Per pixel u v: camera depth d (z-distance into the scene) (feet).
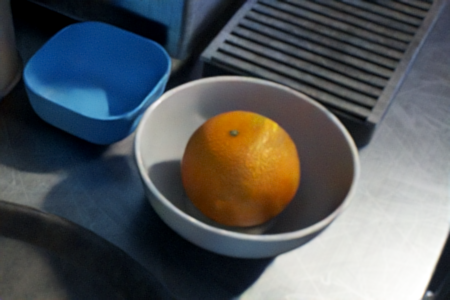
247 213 1.428
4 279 1.506
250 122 1.453
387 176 1.667
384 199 1.621
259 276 1.497
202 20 1.852
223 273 1.506
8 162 1.752
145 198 1.655
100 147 1.773
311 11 1.944
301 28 2.039
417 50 1.799
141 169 1.448
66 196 1.670
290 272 1.501
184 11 1.753
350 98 1.695
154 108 1.575
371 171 1.680
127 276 1.453
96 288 1.480
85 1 1.938
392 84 1.716
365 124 1.653
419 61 1.938
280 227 1.538
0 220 1.577
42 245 1.555
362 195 1.632
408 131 1.762
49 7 2.046
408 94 1.852
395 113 1.807
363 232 1.562
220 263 1.524
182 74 1.946
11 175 1.722
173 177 1.628
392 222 1.576
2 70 1.768
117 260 1.467
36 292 1.481
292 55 1.820
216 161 1.424
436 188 1.636
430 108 1.813
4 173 1.728
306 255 1.528
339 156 1.501
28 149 1.779
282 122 1.632
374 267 1.500
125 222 1.610
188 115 1.660
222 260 1.529
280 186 1.408
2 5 1.664
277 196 1.414
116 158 1.745
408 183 1.650
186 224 1.374
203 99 1.650
